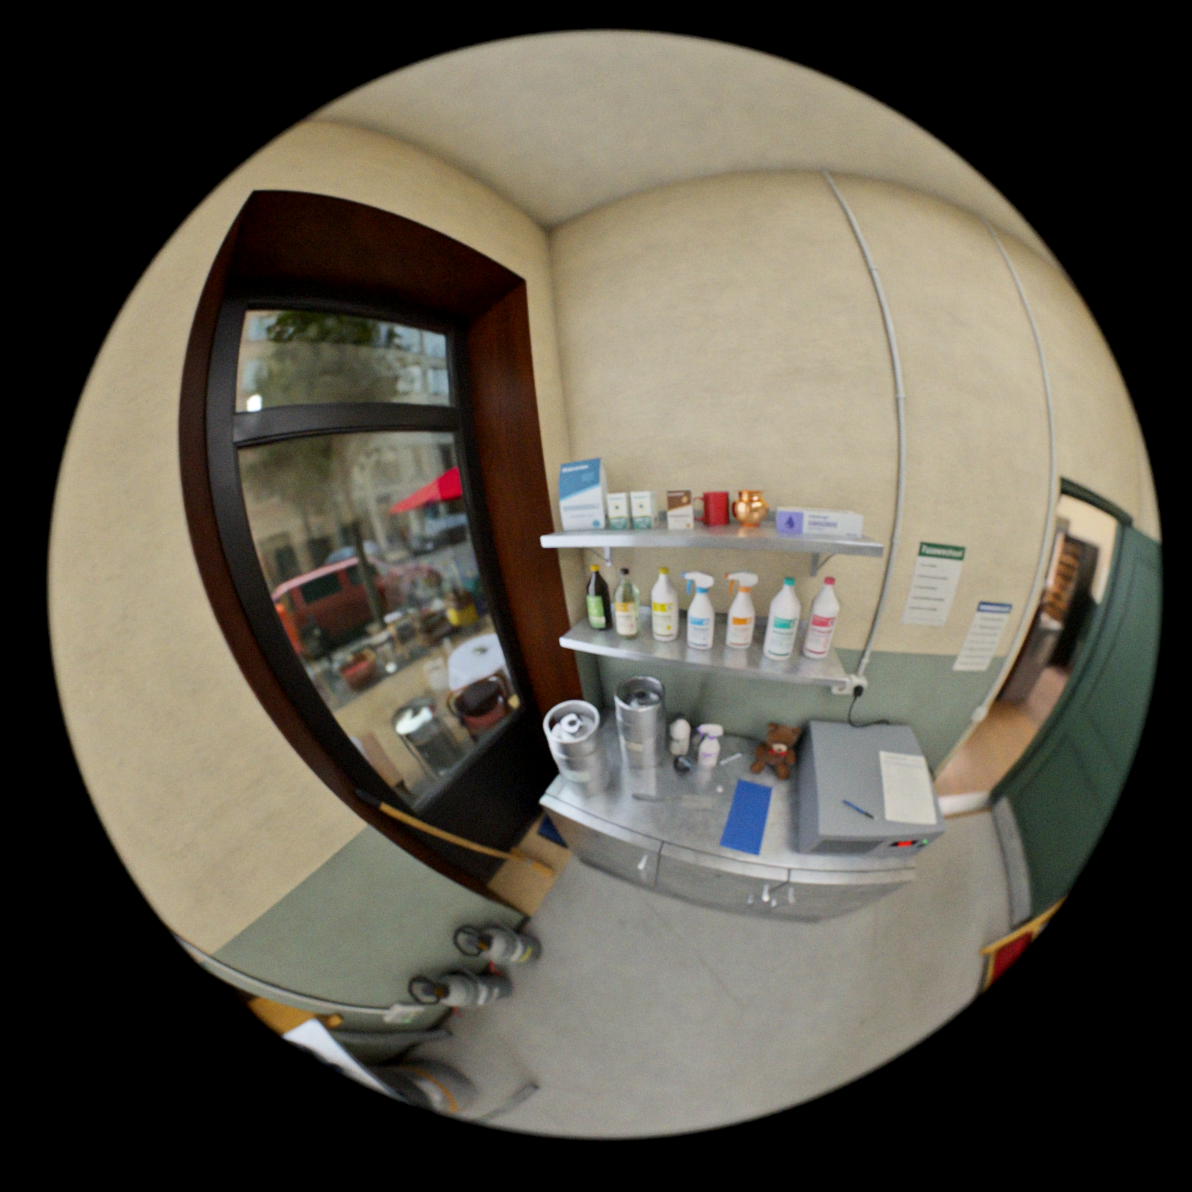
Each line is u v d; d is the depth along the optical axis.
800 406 0.611
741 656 0.765
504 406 0.862
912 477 0.510
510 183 0.327
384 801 0.636
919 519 0.535
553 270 0.705
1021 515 0.287
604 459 0.956
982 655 0.476
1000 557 0.379
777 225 0.344
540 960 0.602
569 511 0.885
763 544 0.578
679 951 0.621
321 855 0.239
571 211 0.518
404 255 0.344
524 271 0.605
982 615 0.460
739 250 0.451
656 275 0.598
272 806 0.194
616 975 0.533
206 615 0.160
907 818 0.387
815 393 0.574
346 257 0.242
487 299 0.686
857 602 0.720
